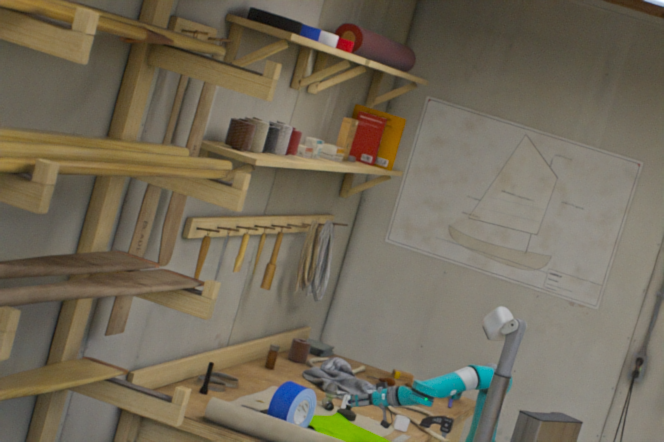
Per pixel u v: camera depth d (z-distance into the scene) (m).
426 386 4.733
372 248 6.742
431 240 6.697
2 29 2.981
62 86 3.772
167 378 5.041
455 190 6.664
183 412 4.175
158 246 4.678
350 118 5.846
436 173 6.670
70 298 3.461
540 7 6.550
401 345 6.757
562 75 6.558
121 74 4.065
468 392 6.728
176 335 5.064
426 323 6.732
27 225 3.822
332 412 5.398
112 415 4.746
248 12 4.789
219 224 5.060
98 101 3.985
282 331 6.212
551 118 6.580
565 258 6.615
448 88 6.636
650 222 6.551
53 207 3.927
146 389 4.184
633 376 6.447
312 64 5.536
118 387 4.170
